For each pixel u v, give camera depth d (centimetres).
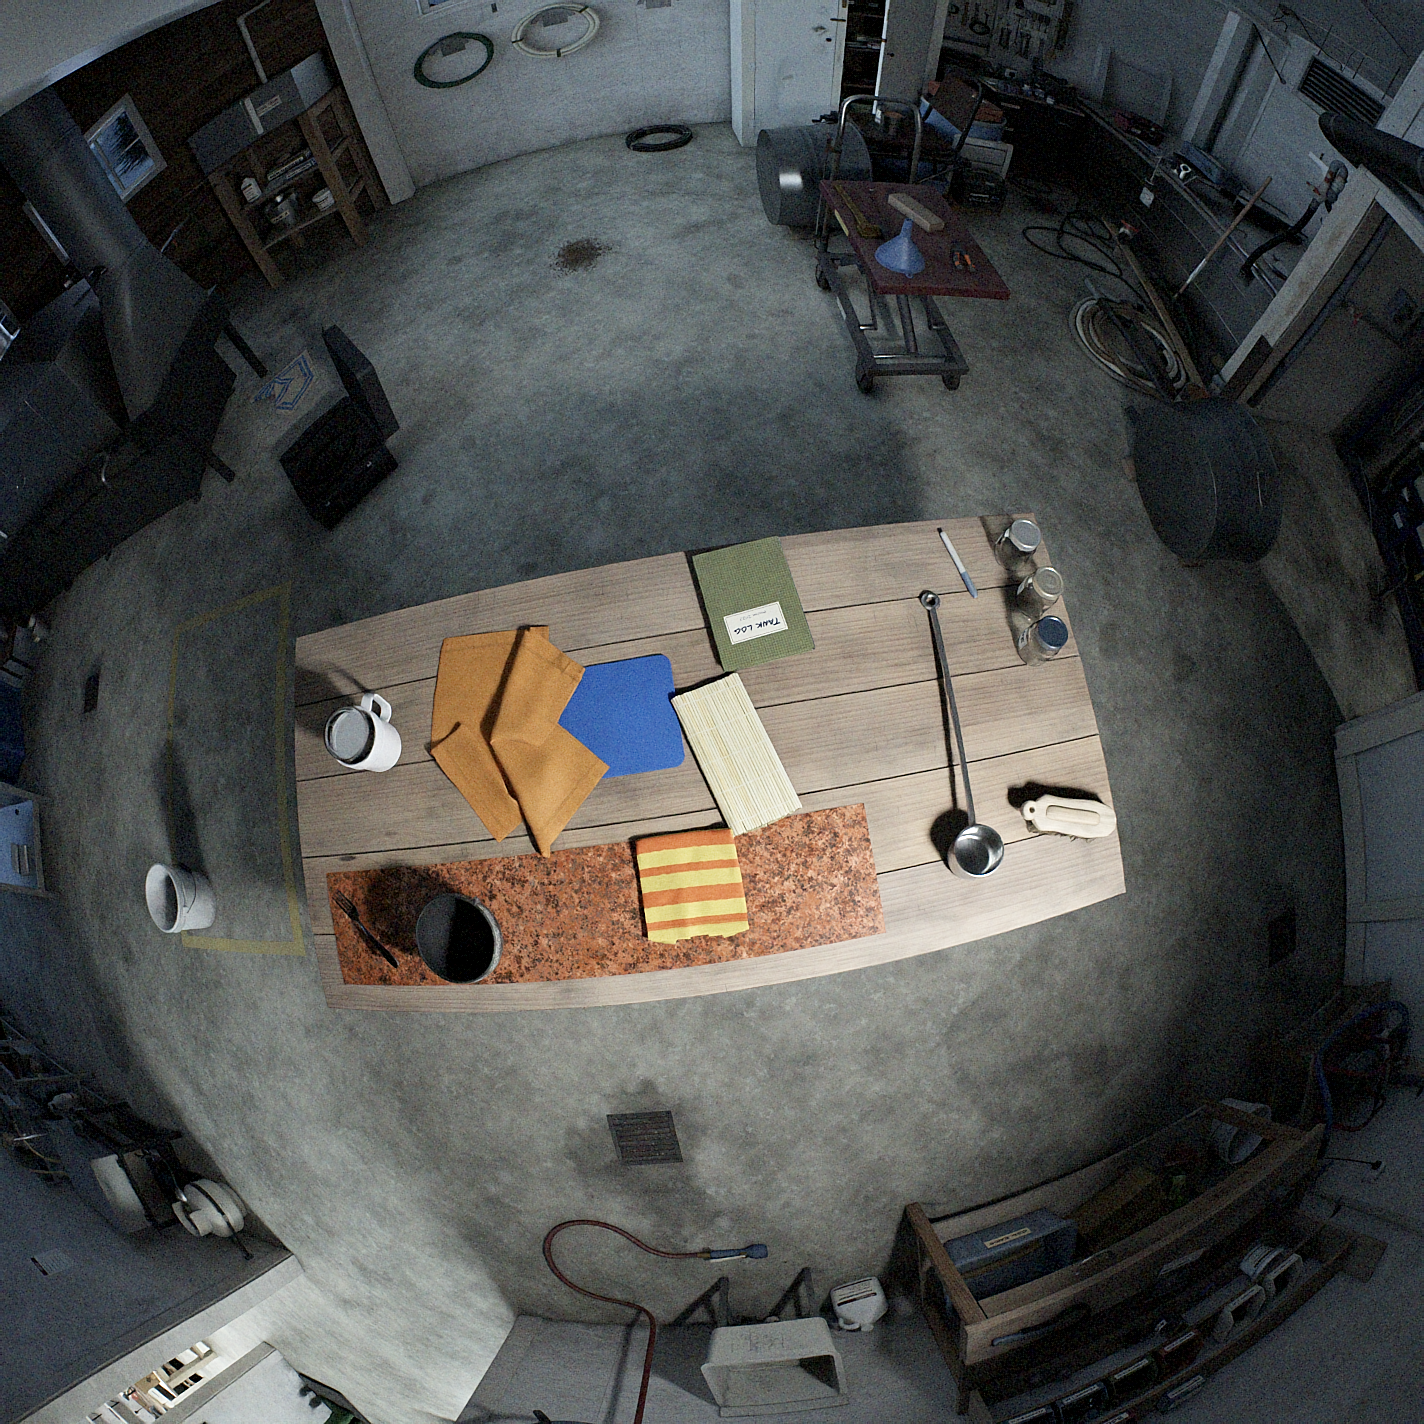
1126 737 198.3
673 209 258.4
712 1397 99.3
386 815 109.0
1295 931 178.9
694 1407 93.1
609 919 105.2
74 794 192.8
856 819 108.7
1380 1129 82.4
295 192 204.5
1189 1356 45.1
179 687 204.8
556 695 113.2
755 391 227.7
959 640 115.6
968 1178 165.3
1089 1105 169.5
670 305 239.5
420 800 109.7
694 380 229.2
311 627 209.1
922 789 109.8
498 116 242.7
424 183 279.6
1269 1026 170.1
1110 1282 79.9
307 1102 168.4
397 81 176.2
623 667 114.5
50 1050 149.0
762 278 243.5
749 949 104.1
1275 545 216.9
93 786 194.1
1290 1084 149.7
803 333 235.0
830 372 230.1
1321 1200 75.6
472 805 109.3
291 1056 172.7
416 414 229.4
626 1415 86.1
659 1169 168.6
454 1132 169.6
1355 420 214.7
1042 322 240.7
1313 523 221.1
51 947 170.2
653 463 220.7
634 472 219.9
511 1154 168.5
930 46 184.1
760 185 242.3
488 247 255.7
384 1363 125.2
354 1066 173.7
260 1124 163.3
